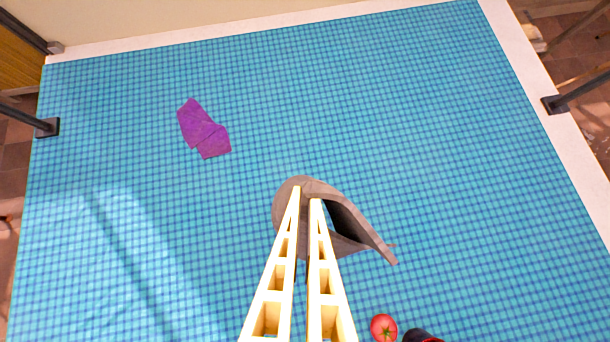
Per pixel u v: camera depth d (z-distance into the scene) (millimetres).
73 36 756
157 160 670
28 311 565
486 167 660
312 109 713
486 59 760
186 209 631
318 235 109
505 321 555
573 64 1784
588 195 638
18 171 1569
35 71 1455
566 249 599
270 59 764
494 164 662
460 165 662
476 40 781
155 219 624
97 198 640
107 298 572
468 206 630
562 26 1884
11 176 1559
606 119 1656
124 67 757
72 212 630
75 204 636
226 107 716
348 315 77
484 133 688
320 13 817
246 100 722
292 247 101
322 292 102
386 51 770
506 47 774
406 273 585
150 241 609
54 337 550
